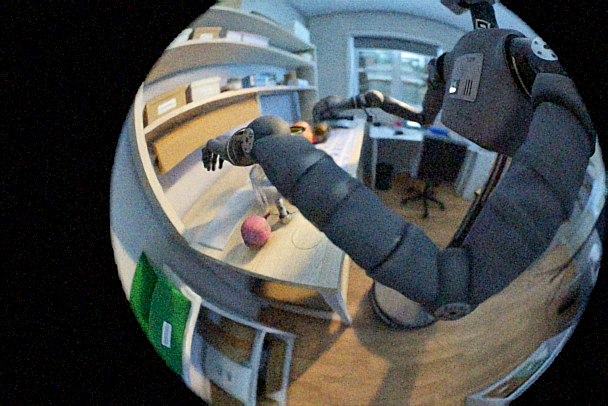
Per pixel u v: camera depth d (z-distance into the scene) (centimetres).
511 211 8.3
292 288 78.1
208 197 47.5
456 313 11.7
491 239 9.9
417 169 133.8
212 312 35.9
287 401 31.0
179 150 23.4
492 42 7.0
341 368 60.1
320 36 109.7
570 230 76.1
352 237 14.0
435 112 52.8
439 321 81.2
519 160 8.2
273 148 14.2
